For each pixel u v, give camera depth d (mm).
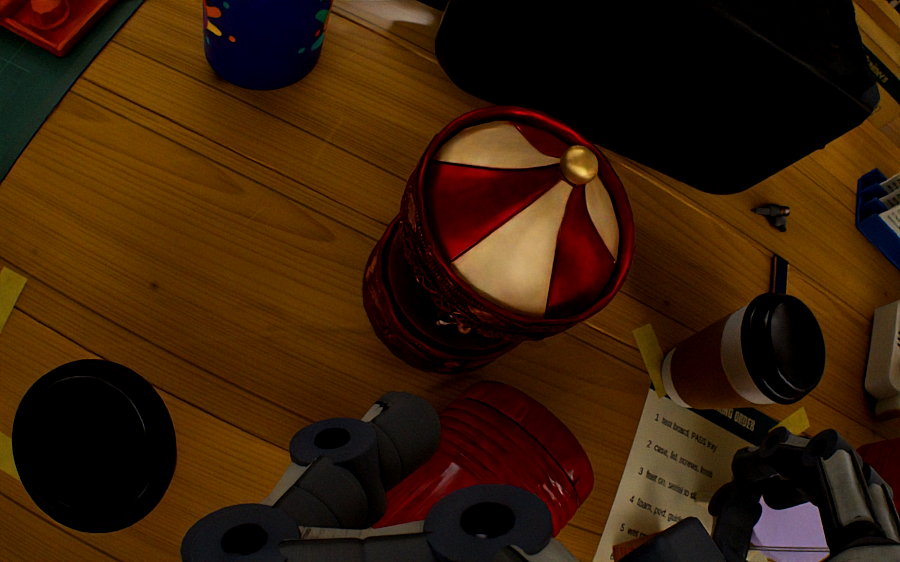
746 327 312
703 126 377
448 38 367
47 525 253
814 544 332
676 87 349
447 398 347
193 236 328
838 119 329
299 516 99
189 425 296
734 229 469
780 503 233
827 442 189
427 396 344
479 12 330
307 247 349
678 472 380
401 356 343
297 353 328
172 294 315
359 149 380
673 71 337
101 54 342
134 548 266
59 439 184
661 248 435
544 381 371
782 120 348
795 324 315
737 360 316
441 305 254
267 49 331
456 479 254
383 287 317
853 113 321
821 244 507
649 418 386
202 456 294
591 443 367
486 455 260
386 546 75
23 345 277
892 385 438
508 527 76
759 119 354
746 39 297
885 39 549
